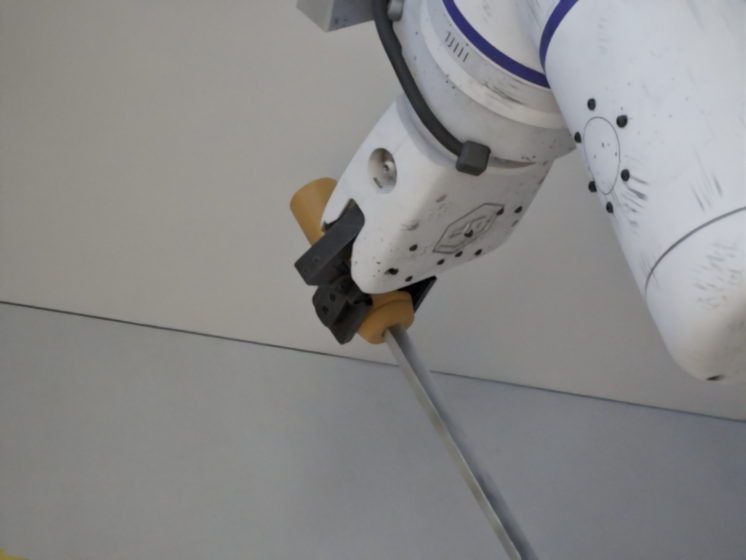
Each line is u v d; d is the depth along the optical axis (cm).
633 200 54.7
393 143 72.0
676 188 52.9
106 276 119.2
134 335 119.7
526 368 114.6
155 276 118.1
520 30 63.1
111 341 119.0
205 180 112.4
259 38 105.3
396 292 84.0
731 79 53.1
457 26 65.4
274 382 115.2
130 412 112.0
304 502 104.5
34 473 106.3
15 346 118.2
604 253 107.9
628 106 54.9
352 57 104.4
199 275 117.0
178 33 106.5
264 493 105.1
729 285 51.1
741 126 52.3
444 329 114.4
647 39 54.9
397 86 104.8
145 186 113.9
